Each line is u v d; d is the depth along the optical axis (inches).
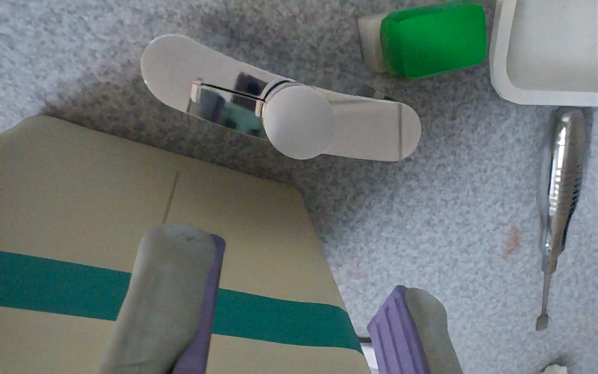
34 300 4.26
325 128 5.86
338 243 11.72
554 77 10.99
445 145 11.25
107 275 5.01
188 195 7.81
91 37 8.15
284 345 5.14
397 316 3.87
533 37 10.46
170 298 2.70
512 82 10.26
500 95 9.96
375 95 6.82
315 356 5.16
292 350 5.11
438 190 11.82
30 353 3.72
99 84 8.53
